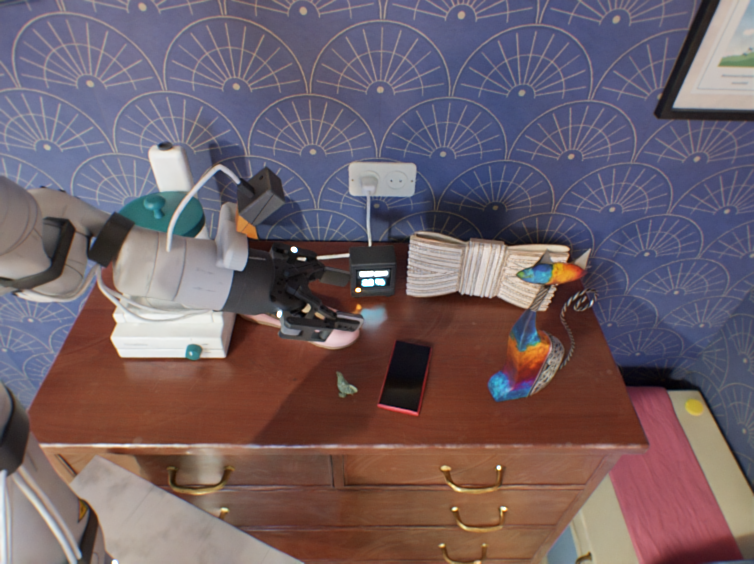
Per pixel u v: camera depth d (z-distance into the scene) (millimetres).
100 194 1113
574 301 1073
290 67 927
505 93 967
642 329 1464
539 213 1167
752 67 927
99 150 1039
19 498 355
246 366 934
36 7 850
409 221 1178
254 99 968
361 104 978
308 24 876
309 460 907
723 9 858
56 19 864
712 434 1406
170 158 884
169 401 878
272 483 970
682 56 908
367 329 1003
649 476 1313
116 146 1033
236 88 953
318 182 1100
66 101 965
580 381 932
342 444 832
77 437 827
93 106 973
